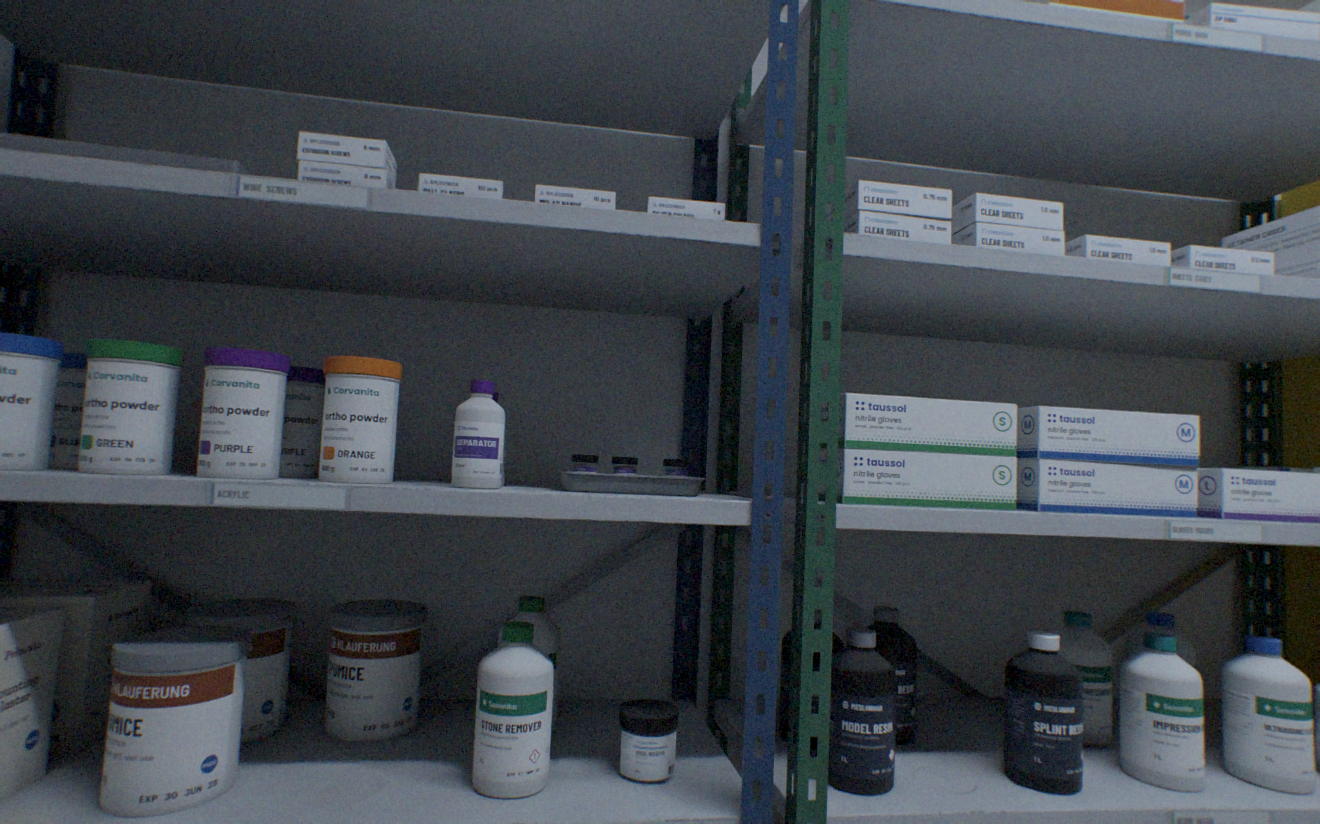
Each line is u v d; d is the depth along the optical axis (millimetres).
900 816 875
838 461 921
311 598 1220
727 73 1116
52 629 877
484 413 866
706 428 1285
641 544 1286
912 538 1393
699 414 1319
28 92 1173
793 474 1363
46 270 1185
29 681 845
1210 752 1141
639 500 847
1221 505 988
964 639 1398
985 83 1111
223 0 991
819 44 912
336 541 1231
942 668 1365
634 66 1108
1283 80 1078
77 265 1123
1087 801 936
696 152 1345
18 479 749
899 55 1048
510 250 946
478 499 819
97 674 975
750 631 855
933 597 1393
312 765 933
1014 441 942
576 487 908
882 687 929
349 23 1029
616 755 1013
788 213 890
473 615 1259
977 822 890
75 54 1150
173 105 1228
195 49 1115
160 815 793
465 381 1279
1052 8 969
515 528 1279
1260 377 1497
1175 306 1073
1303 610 1454
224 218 863
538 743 882
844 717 933
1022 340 1373
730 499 900
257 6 1000
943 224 952
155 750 793
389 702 1034
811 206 911
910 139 1304
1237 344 1322
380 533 1243
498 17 1000
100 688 984
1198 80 1083
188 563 1193
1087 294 1029
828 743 862
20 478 749
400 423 1258
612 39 1040
